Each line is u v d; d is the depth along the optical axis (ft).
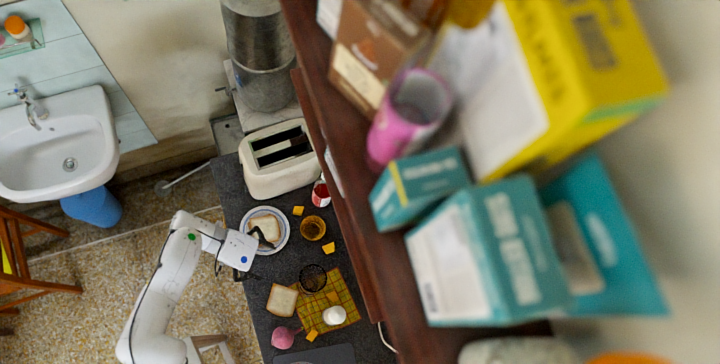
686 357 1.143
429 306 1.621
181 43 4.568
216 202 7.275
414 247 1.653
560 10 0.927
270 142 3.906
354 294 4.117
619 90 0.886
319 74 1.902
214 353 6.778
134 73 4.807
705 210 0.988
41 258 7.094
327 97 1.879
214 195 7.301
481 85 1.244
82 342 6.818
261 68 3.913
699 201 0.996
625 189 1.182
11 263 5.598
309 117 3.149
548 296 1.079
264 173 3.705
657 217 1.112
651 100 0.896
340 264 4.176
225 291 6.974
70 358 6.769
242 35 3.510
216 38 4.652
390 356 4.000
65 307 6.931
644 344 1.268
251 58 3.783
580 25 0.922
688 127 0.973
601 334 1.429
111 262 7.078
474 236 1.150
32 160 5.008
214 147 7.105
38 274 7.042
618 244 1.061
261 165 3.907
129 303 6.940
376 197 1.670
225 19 3.496
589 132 1.026
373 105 1.740
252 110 4.744
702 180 0.976
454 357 1.654
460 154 1.462
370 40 1.461
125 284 7.003
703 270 1.032
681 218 1.050
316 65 1.911
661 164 1.061
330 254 4.196
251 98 4.491
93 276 7.032
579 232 1.146
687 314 1.106
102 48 4.303
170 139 6.484
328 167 3.069
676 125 0.998
